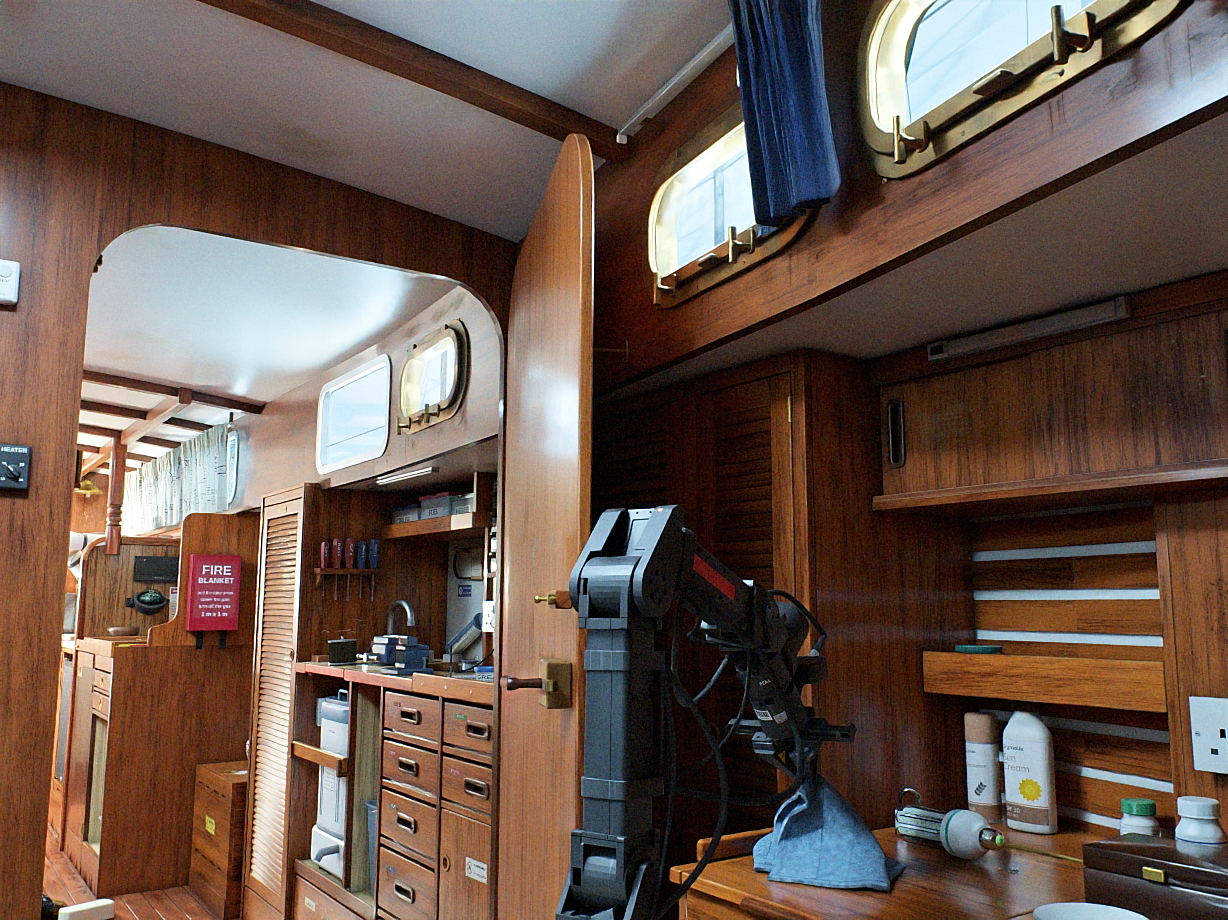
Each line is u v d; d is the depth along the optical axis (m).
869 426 1.619
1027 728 1.499
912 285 1.261
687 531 1.057
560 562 1.457
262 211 1.947
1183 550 1.306
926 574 1.657
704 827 1.647
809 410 1.546
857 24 1.217
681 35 1.480
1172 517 1.321
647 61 1.550
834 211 1.240
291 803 3.254
